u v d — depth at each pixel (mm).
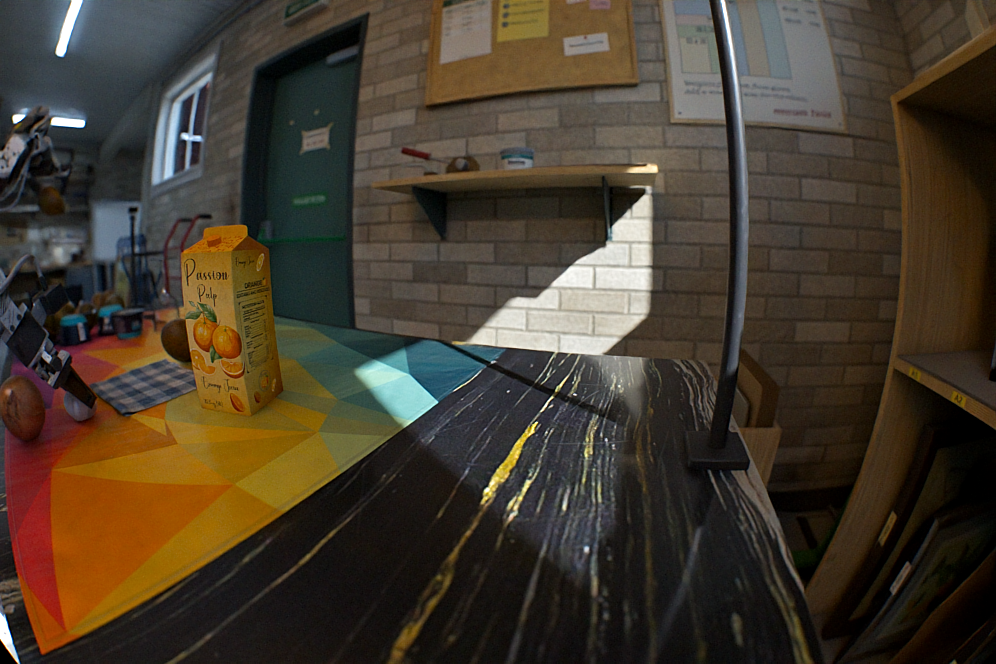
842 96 854
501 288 1277
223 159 1786
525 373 580
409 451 339
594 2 1066
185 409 336
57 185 2535
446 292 1344
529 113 1197
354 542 205
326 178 1683
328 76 1650
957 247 380
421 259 1366
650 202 1105
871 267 883
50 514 82
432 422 406
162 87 2218
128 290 1681
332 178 1669
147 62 1938
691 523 226
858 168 871
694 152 1048
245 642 97
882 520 441
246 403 356
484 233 1280
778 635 109
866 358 901
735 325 298
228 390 352
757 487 254
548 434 385
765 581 153
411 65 1322
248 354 368
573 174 938
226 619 107
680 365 597
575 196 1175
